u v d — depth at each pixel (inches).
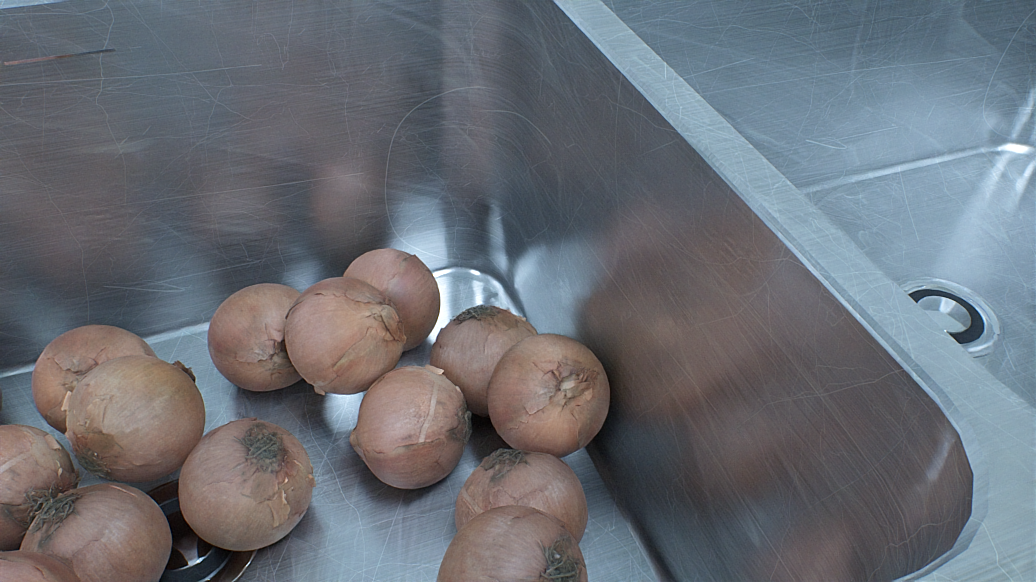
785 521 14.67
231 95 21.24
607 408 20.12
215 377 23.69
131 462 18.21
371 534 20.26
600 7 18.95
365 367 20.38
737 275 14.60
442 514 20.73
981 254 28.80
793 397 13.77
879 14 27.48
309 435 22.34
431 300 23.32
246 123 21.83
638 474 20.05
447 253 26.84
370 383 20.85
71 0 18.63
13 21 18.47
